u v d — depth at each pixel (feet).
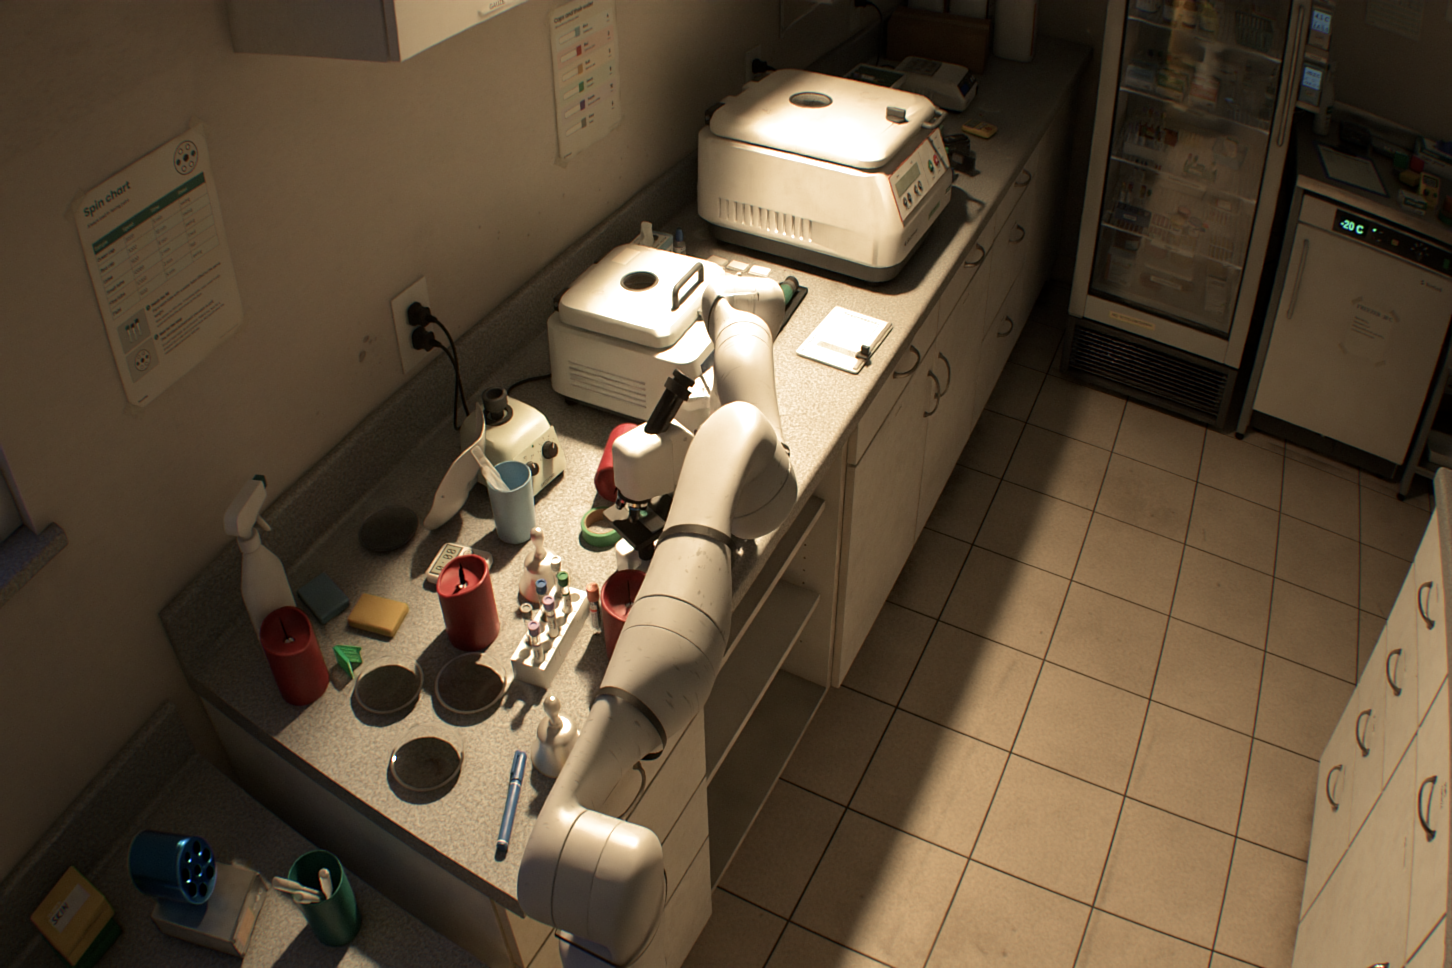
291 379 4.774
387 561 5.044
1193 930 6.532
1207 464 10.313
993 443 10.598
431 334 5.483
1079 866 7.018
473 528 5.214
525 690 4.454
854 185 6.434
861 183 6.407
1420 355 8.945
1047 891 6.890
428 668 4.541
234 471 4.573
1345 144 9.479
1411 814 4.529
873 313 6.633
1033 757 7.758
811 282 6.925
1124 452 10.471
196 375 4.211
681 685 2.875
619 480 4.546
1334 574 9.050
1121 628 8.691
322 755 4.174
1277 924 6.467
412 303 5.429
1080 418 10.903
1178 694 8.119
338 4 3.450
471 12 3.713
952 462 9.575
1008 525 9.691
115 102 3.399
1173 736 7.808
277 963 3.849
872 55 10.442
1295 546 9.361
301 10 3.554
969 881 6.998
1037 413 10.970
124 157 3.526
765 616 7.155
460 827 3.939
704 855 5.995
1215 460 10.361
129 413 3.908
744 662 6.860
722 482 3.246
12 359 3.283
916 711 8.140
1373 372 9.349
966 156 8.149
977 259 8.431
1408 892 4.177
